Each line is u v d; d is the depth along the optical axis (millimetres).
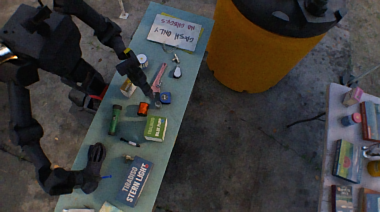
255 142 2245
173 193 2014
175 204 1983
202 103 2336
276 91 2465
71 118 2159
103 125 1384
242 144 2226
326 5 1306
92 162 1233
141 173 1224
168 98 1442
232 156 2177
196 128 2240
